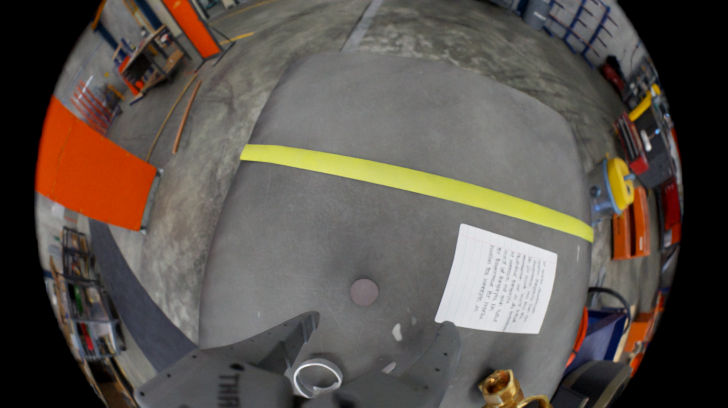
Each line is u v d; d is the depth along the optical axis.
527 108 0.168
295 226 0.153
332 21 1.516
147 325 0.800
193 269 0.926
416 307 0.126
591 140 0.909
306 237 0.149
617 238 0.570
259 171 0.179
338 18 1.530
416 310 0.125
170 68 1.586
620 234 0.539
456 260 0.131
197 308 0.853
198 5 2.204
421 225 0.145
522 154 0.153
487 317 0.116
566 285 0.110
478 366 0.106
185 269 0.929
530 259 0.124
